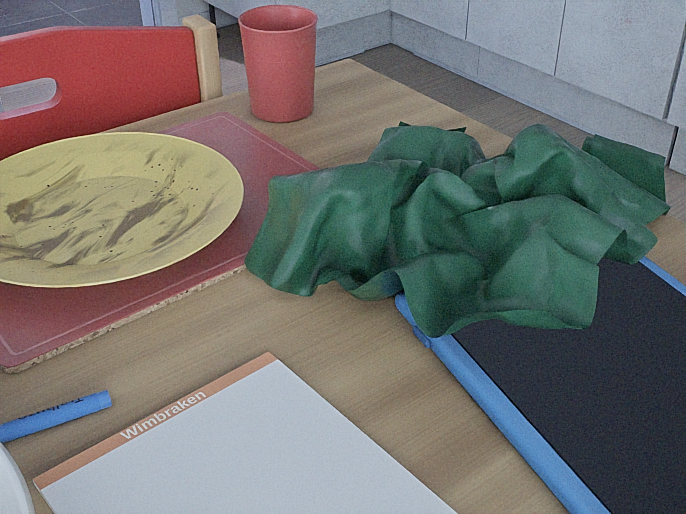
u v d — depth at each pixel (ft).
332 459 1.433
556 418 1.467
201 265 1.890
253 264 1.873
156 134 2.267
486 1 7.996
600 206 1.831
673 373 1.558
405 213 1.795
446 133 2.108
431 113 2.569
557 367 1.573
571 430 1.444
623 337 1.642
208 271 1.872
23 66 2.497
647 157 2.055
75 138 2.254
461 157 2.108
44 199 2.093
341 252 1.792
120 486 1.390
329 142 2.418
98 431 1.510
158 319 1.767
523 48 7.831
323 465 1.422
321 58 9.183
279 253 1.792
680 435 1.434
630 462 1.386
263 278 1.828
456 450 1.467
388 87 2.729
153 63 2.729
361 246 1.742
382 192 1.747
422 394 1.579
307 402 1.544
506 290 1.688
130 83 2.716
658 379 1.545
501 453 1.460
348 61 2.911
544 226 1.668
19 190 2.088
